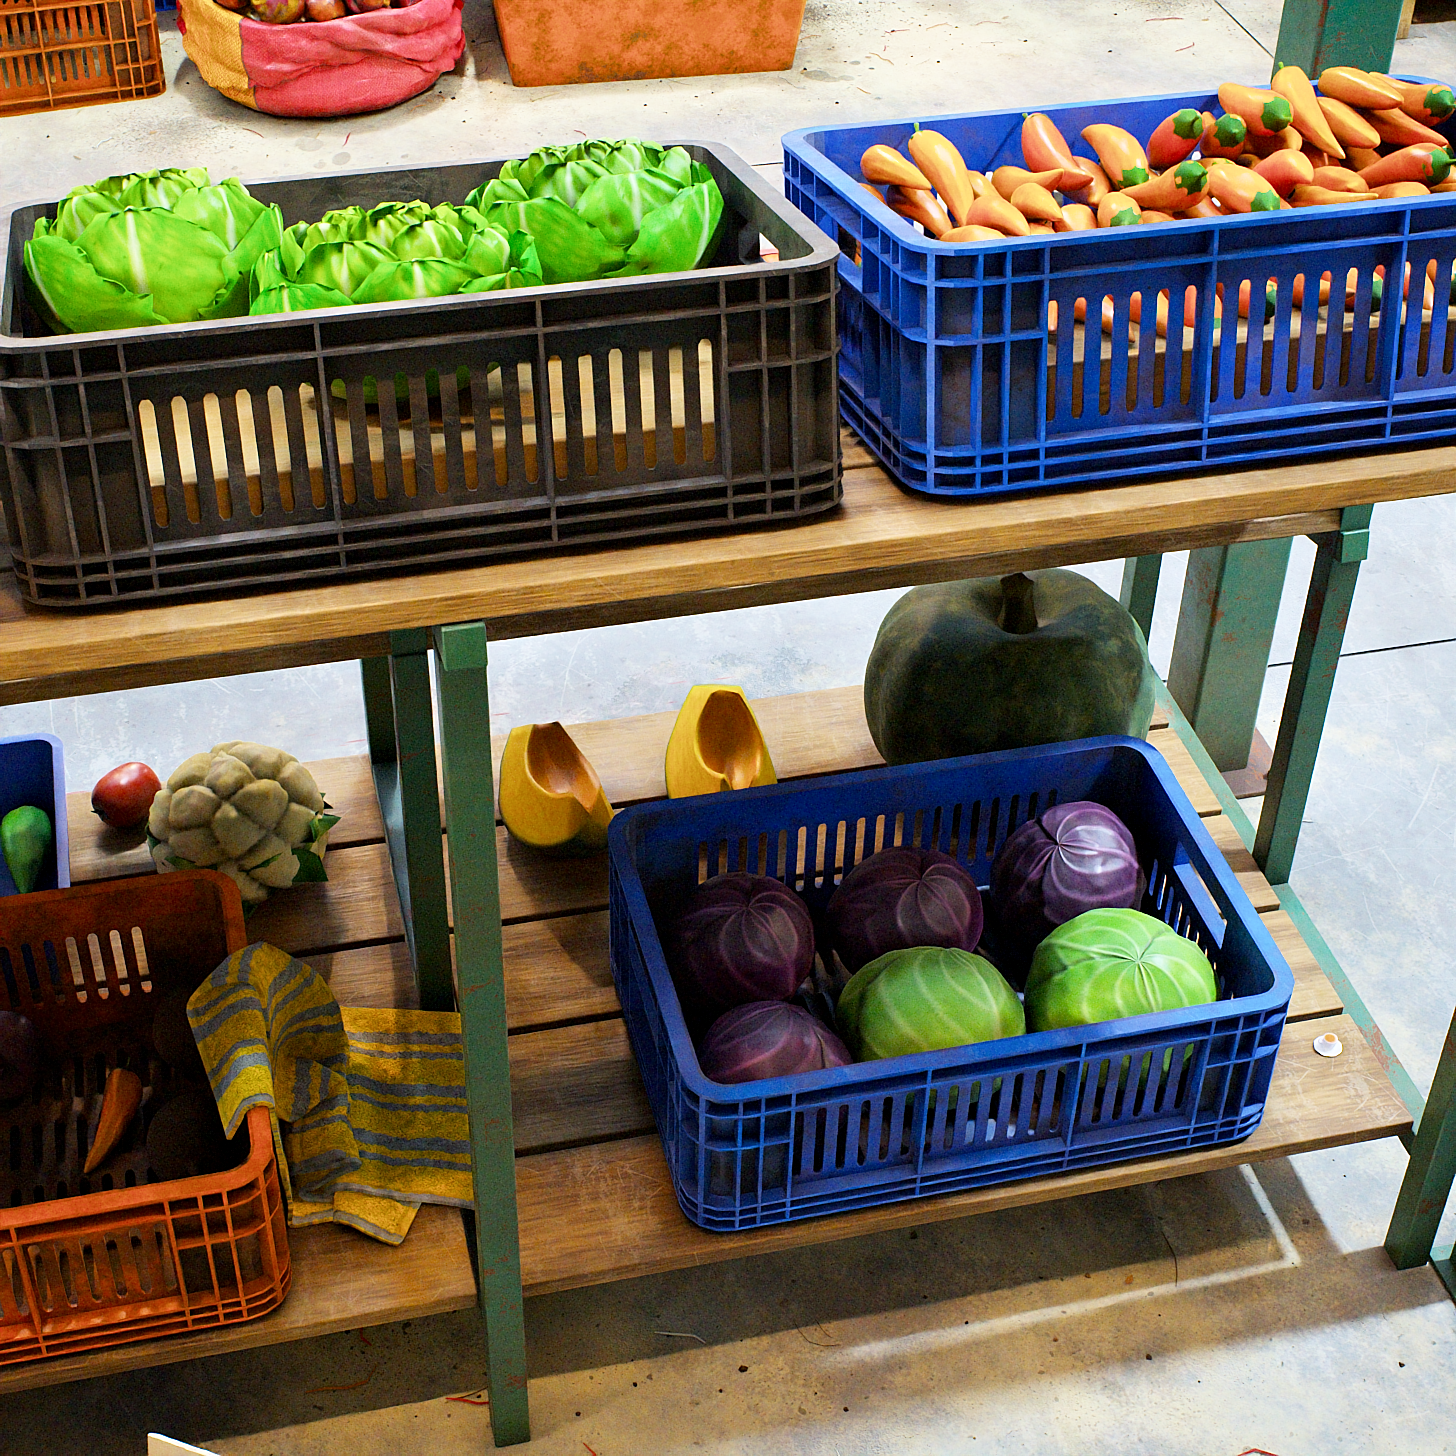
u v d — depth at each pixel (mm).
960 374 1504
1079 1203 2215
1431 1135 2057
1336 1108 2088
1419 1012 2413
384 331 1405
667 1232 1972
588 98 4060
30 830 2283
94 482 1391
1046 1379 2064
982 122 1782
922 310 1502
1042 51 4238
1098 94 4102
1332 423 1569
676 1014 1930
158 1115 1960
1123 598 2590
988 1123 2047
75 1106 2048
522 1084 2096
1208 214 1625
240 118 3980
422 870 2066
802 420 1493
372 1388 2047
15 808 2350
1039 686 2250
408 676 1921
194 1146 1937
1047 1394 2052
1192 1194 2226
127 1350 1874
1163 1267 2160
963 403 1513
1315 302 1539
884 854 2147
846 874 2226
